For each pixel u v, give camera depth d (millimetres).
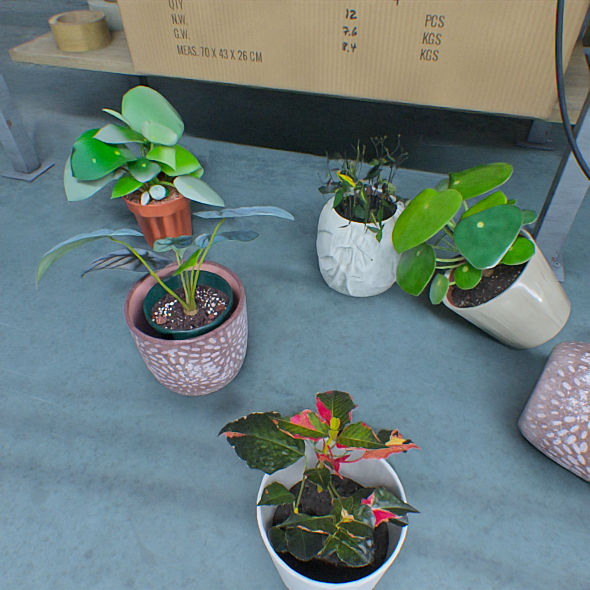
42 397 642
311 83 780
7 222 936
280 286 786
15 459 579
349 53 729
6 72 1535
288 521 325
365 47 716
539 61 655
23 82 1469
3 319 748
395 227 618
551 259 774
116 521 524
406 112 1247
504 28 642
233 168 1063
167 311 600
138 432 601
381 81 741
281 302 759
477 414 607
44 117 1282
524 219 565
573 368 492
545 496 531
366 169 1046
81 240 476
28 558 499
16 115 997
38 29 1869
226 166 1071
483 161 1057
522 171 1023
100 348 701
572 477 546
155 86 1418
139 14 798
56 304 769
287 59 767
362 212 692
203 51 805
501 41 653
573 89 775
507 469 555
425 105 787
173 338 564
